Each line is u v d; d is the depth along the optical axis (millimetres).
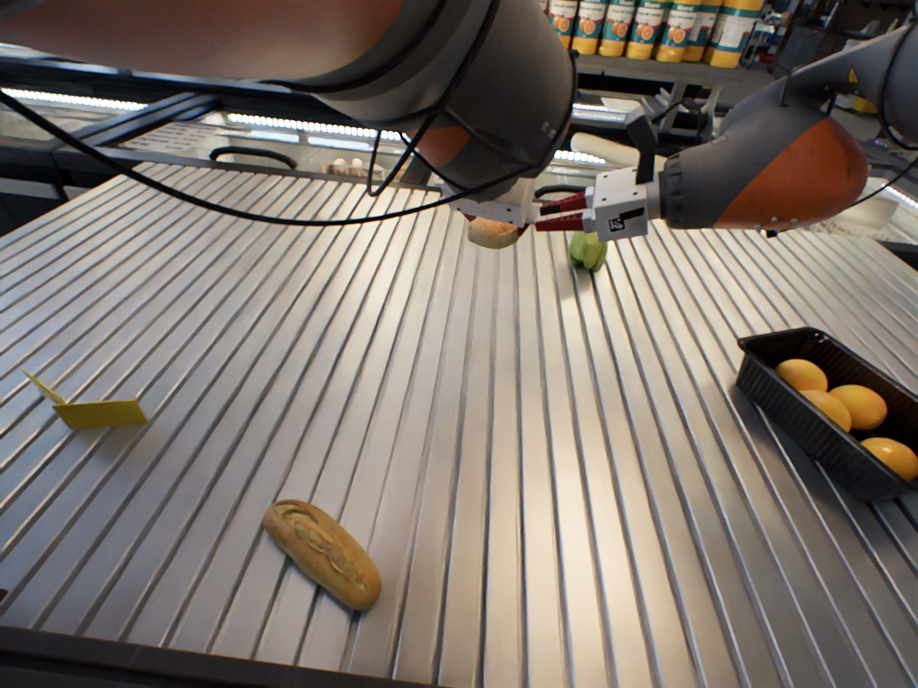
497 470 524
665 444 579
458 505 486
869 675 391
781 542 479
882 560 472
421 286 810
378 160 2056
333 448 546
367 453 529
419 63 209
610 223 584
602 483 520
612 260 934
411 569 432
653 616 415
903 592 447
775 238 1074
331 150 2055
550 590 426
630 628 406
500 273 863
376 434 551
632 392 638
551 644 392
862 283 933
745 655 395
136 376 597
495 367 660
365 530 458
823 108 7108
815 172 479
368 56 171
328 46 136
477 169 404
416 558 440
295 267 841
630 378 661
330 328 702
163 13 84
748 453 569
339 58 155
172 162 1344
